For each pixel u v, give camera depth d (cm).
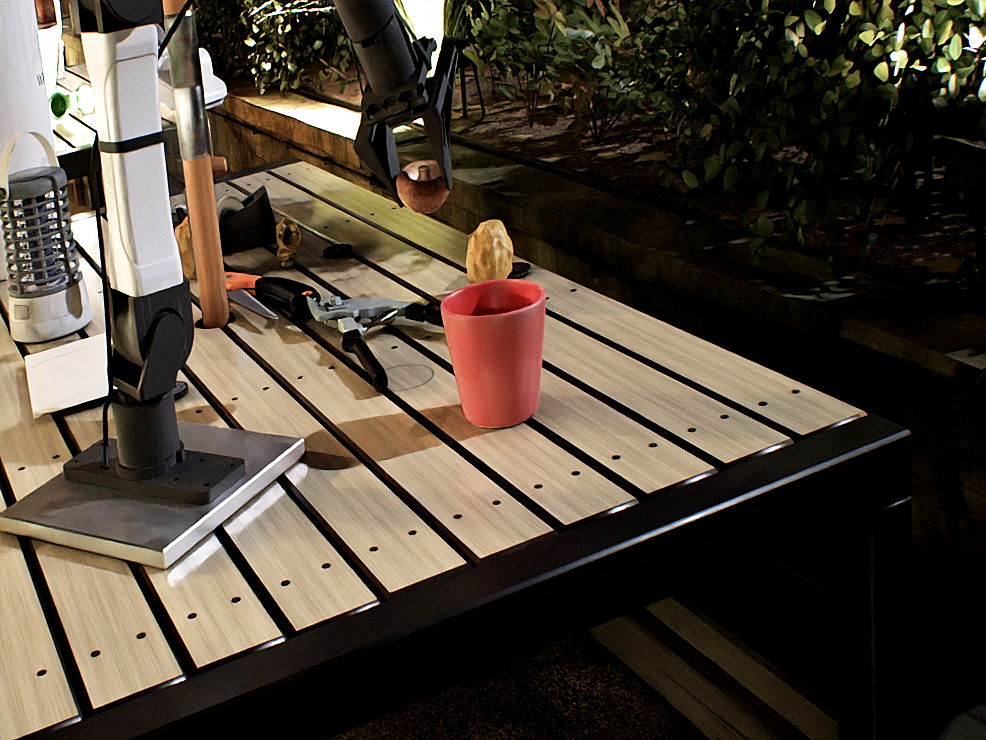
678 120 252.3
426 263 186.9
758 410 126.7
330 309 165.7
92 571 119.9
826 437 119.2
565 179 258.2
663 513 111.8
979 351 156.3
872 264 192.8
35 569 125.2
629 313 155.8
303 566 114.2
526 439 129.5
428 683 103.7
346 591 109.2
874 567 118.8
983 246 190.9
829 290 181.5
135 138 124.0
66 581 119.1
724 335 199.7
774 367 189.7
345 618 105.2
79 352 172.1
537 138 301.3
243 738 98.5
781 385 130.9
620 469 120.4
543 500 117.6
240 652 103.6
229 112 424.4
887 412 169.9
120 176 124.1
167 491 126.4
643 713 232.6
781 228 213.8
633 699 236.6
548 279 171.8
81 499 129.9
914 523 168.7
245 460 131.7
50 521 126.6
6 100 213.0
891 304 173.6
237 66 473.5
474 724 237.8
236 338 172.5
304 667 99.9
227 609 109.7
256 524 122.9
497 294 138.4
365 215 216.5
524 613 105.9
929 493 165.4
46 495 132.2
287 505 125.4
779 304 182.8
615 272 221.8
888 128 194.9
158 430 128.4
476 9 424.6
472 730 236.3
